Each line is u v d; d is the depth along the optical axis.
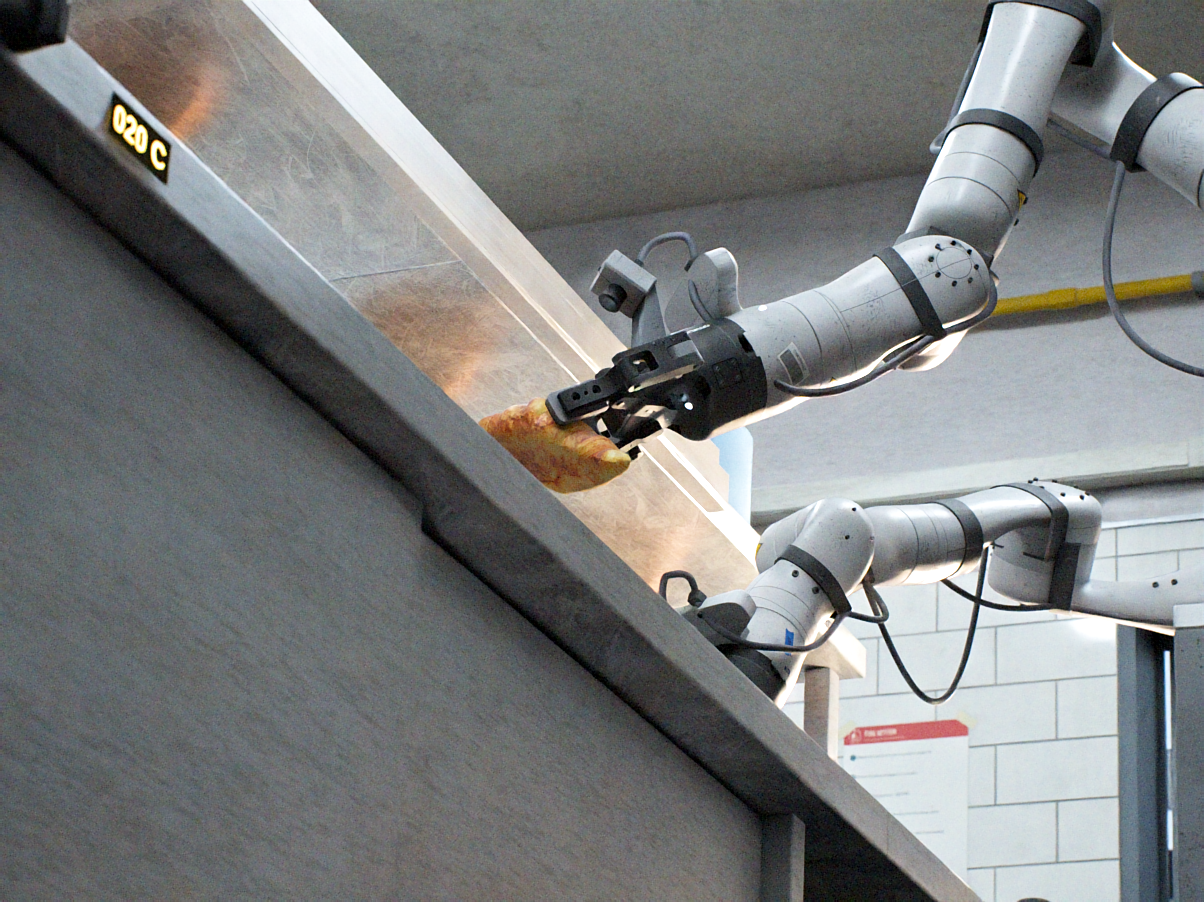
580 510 3.059
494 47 5.241
